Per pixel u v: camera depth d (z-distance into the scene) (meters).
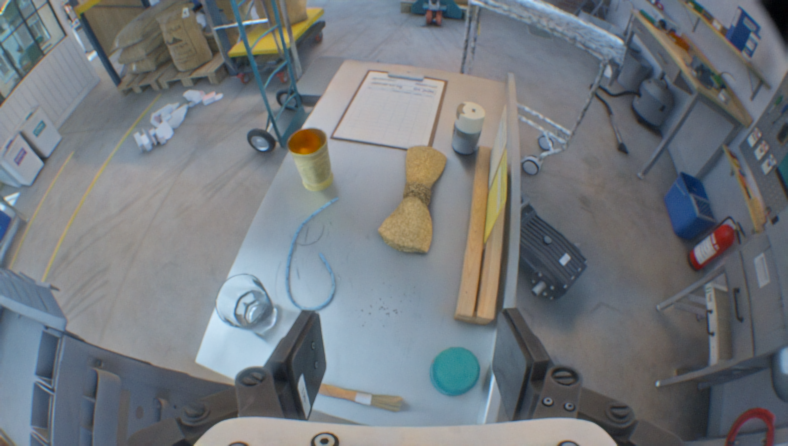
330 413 0.458
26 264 1.745
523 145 1.863
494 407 0.409
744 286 0.652
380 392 0.468
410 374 0.478
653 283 1.394
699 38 1.110
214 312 0.539
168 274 1.599
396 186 0.634
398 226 0.559
